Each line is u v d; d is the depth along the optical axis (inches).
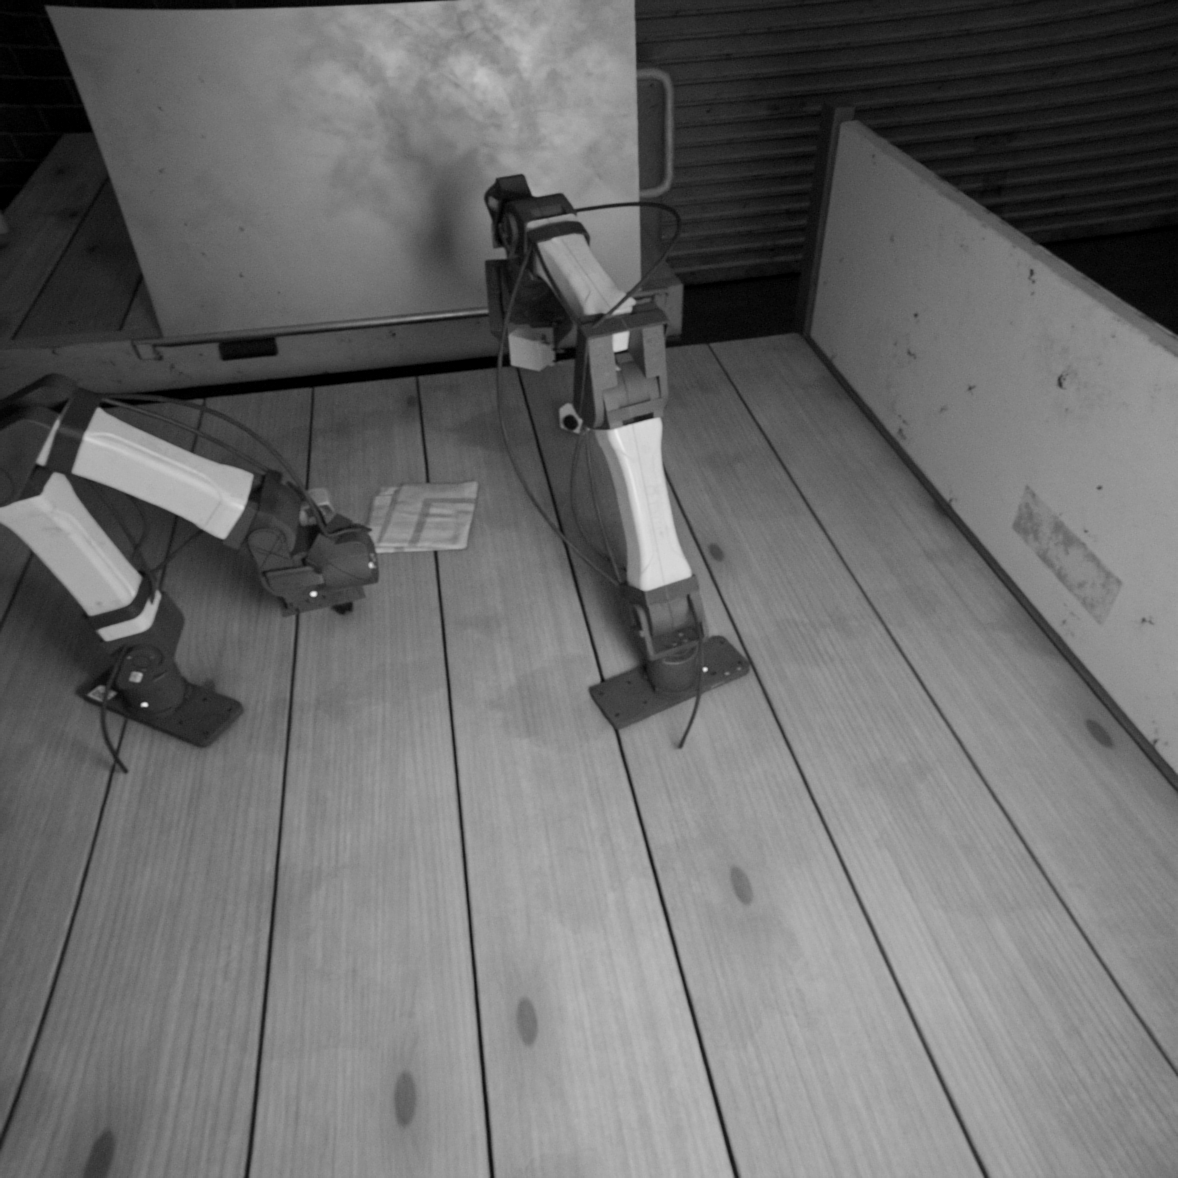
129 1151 31.94
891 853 39.17
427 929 37.18
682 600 43.22
